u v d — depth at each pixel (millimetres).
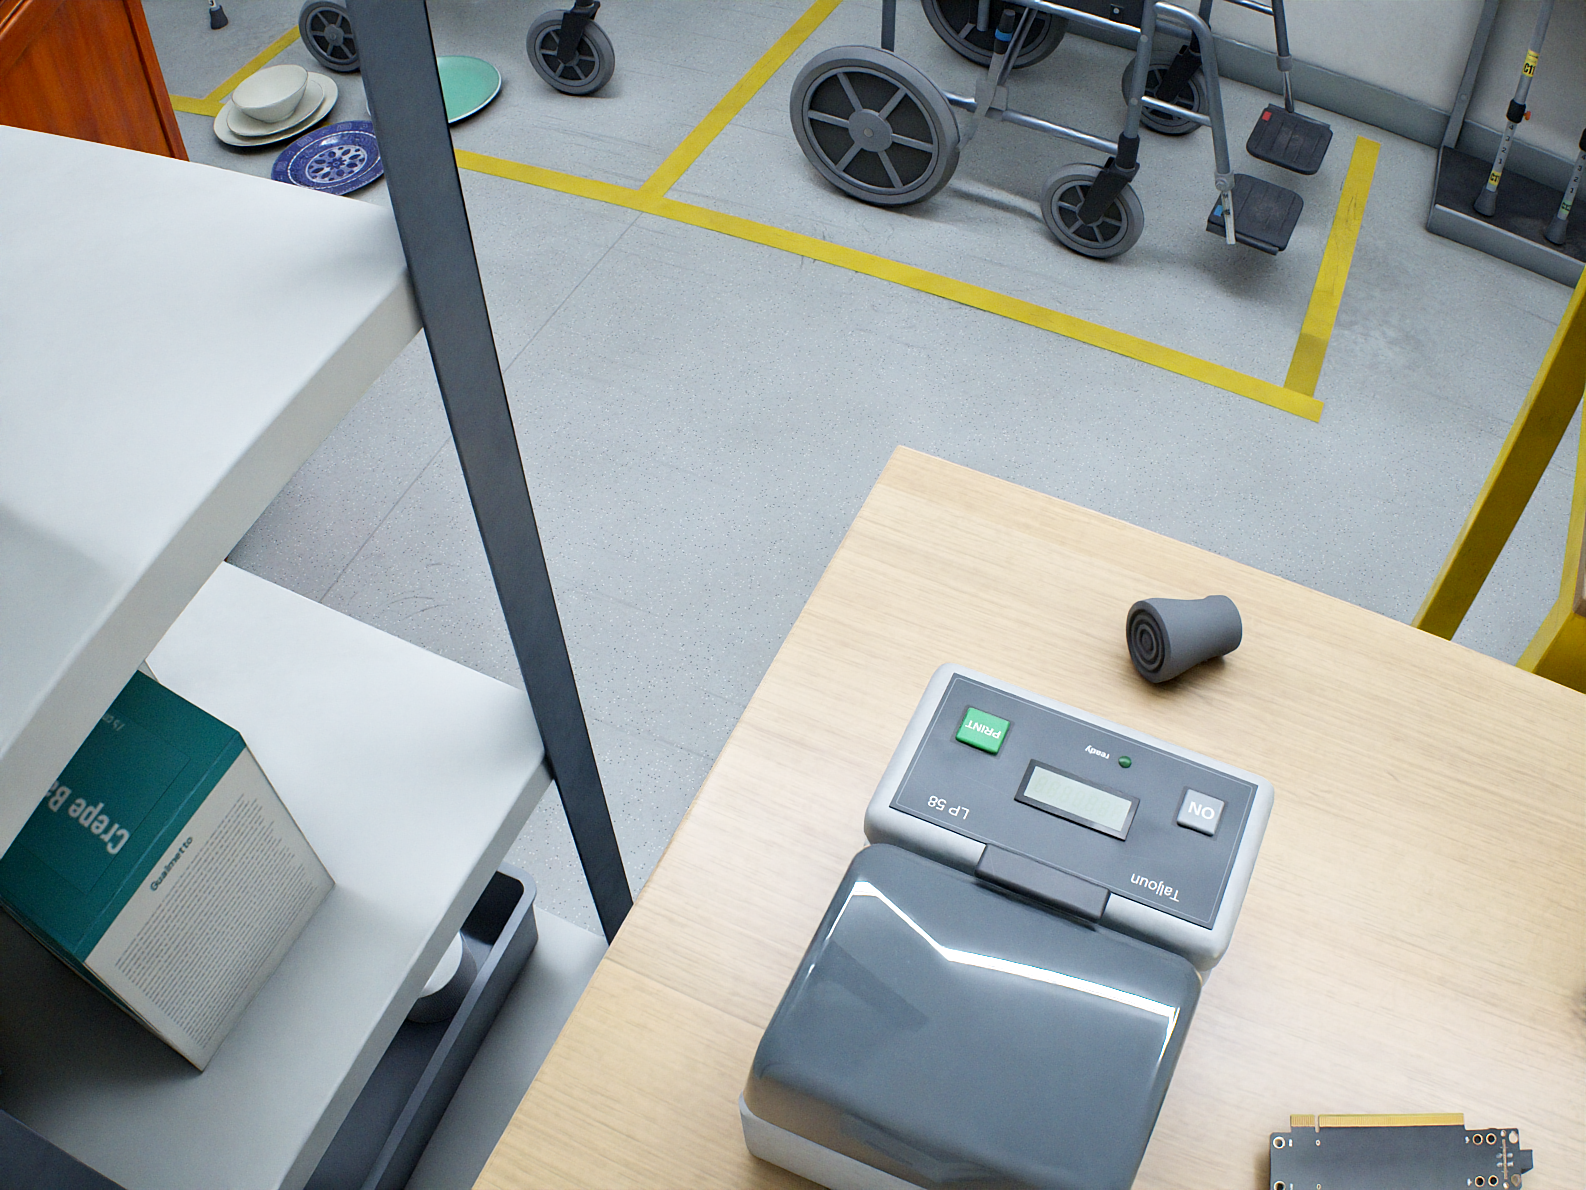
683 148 2451
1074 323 2171
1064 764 546
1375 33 2404
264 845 620
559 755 752
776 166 2416
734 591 1862
